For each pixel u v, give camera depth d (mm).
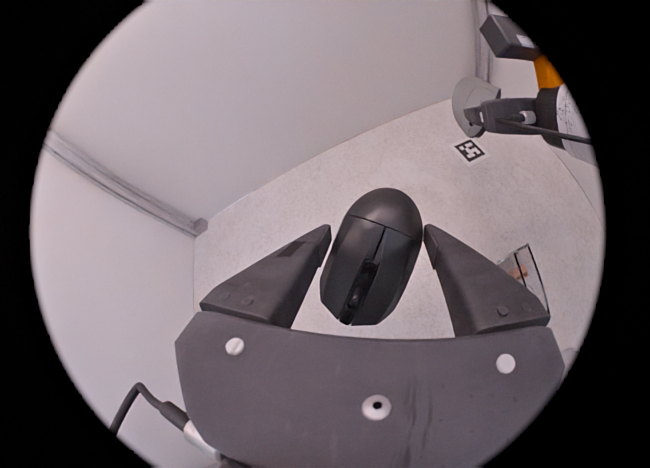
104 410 132
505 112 104
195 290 552
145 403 234
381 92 415
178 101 308
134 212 444
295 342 51
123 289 338
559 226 215
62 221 212
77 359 145
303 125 460
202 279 555
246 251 518
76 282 219
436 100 448
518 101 89
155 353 340
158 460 144
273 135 462
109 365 212
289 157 534
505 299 53
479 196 325
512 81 270
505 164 315
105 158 317
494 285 62
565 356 114
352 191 455
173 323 436
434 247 107
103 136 271
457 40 278
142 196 453
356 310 135
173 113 325
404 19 248
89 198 301
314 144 517
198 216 622
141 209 460
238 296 80
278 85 356
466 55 313
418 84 401
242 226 562
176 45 208
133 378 248
